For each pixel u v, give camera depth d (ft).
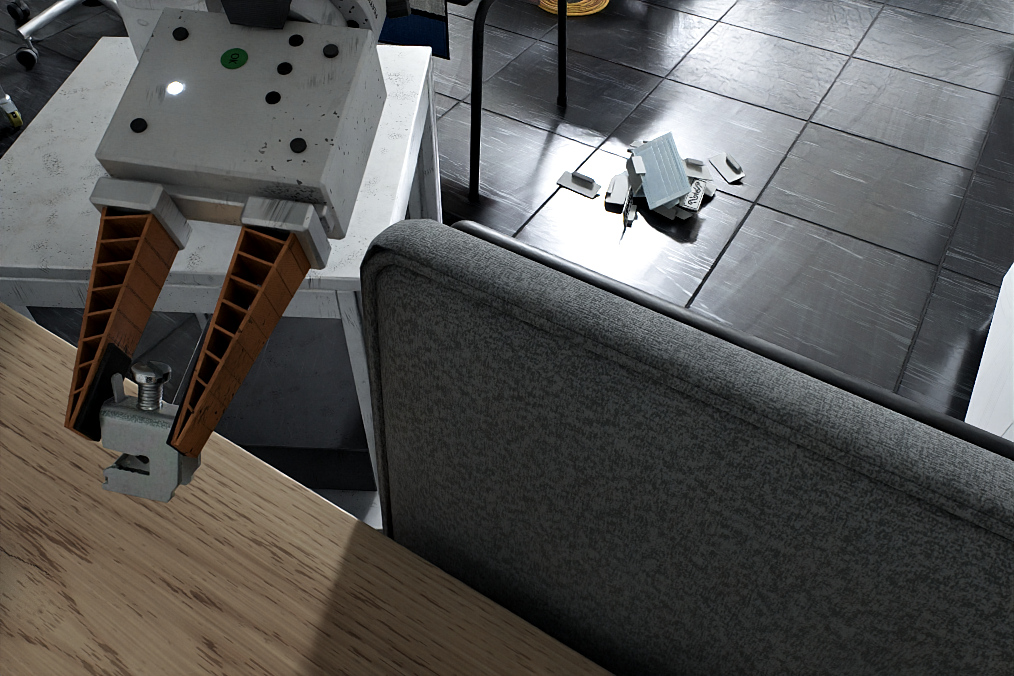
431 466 1.120
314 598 1.138
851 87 6.905
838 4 8.022
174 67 1.014
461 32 7.537
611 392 0.862
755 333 4.876
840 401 0.785
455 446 1.059
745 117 6.559
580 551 1.028
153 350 4.735
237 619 1.116
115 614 1.119
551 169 6.031
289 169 0.942
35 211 2.377
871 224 5.613
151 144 0.962
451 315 0.939
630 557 0.978
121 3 2.208
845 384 0.885
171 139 0.965
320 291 2.243
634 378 0.850
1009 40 7.526
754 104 6.700
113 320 0.899
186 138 0.965
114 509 1.233
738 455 0.810
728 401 0.799
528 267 0.917
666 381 0.826
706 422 0.822
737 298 5.085
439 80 6.922
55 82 6.840
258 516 1.227
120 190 0.950
